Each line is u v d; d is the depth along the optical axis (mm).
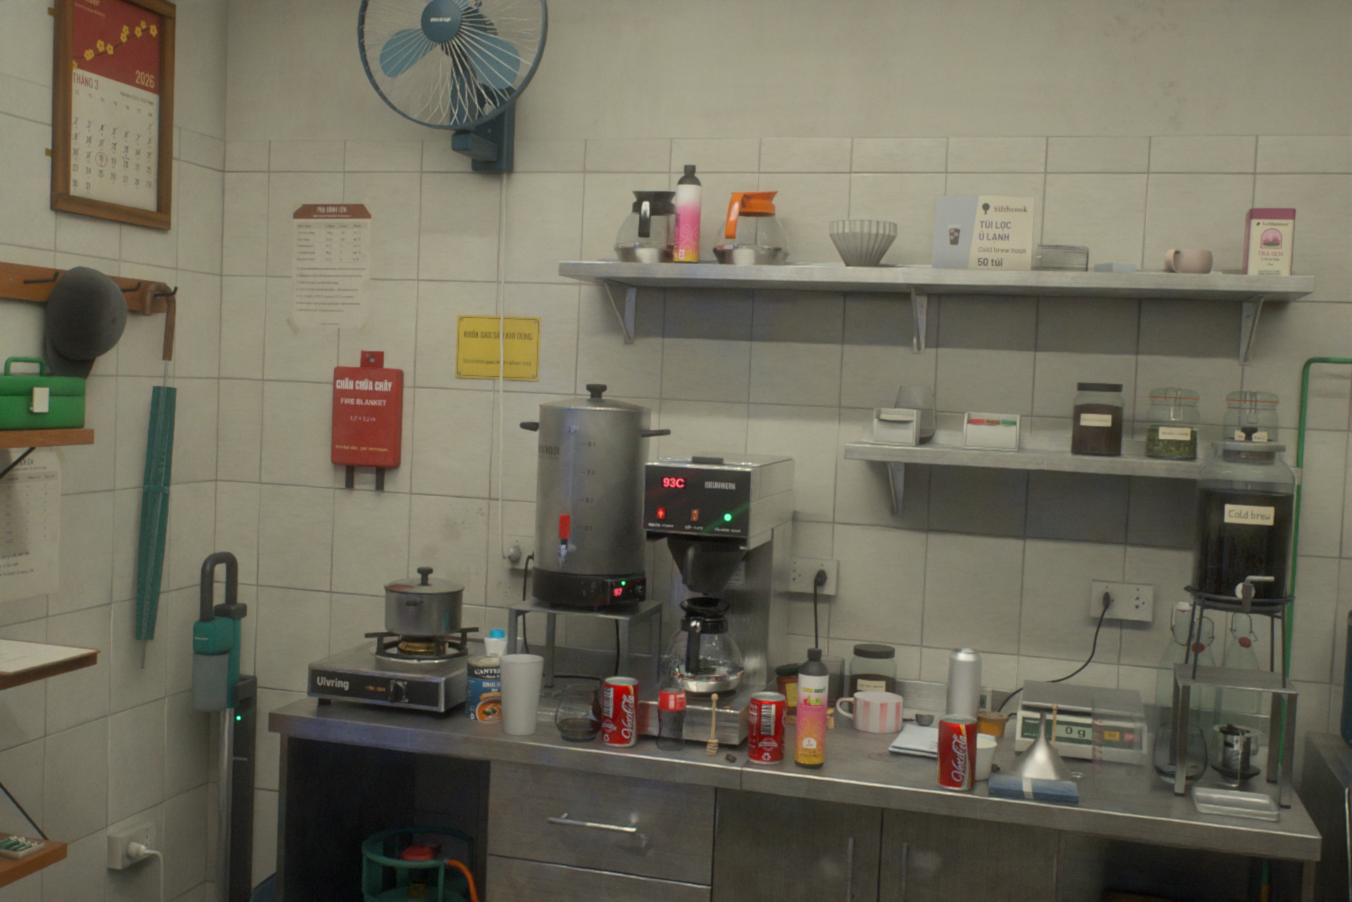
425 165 3268
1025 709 2715
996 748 2682
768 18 3036
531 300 3209
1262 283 2545
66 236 2892
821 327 3029
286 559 3406
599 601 2777
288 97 3358
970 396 2949
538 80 3184
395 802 3237
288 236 3372
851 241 2790
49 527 2890
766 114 3045
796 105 3026
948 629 2979
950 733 2380
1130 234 2850
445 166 3254
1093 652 2821
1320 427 2767
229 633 3263
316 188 3347
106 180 2991
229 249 3417
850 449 2761
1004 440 2726
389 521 3327
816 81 3012
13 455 2779
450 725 2677
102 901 3121
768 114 3043
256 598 3434
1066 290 2723
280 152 3369
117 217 3009
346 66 3314
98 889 3106
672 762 2502
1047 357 2903
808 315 3036
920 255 2966
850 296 3010
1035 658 2933
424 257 3277
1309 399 2770
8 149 2723
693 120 3089
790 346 3049
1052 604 2919
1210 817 2294
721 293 3087
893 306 2986
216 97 3365
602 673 3172
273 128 3372
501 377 3171
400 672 2736
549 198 3188
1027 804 2335
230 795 3329
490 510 3255
